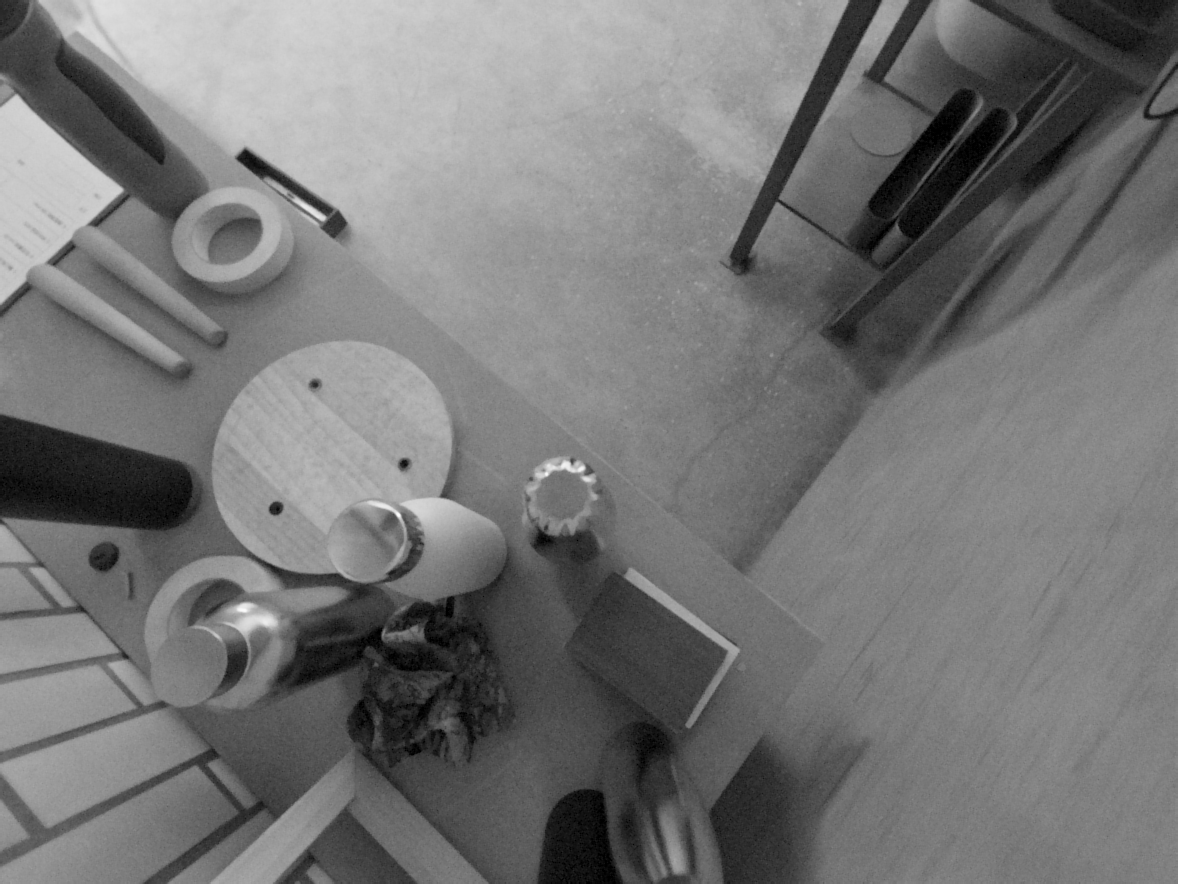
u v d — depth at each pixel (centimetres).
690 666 43.3
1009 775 34.7
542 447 52.6
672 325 138.3
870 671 55.5
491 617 48.8
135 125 48.7
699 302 139.8
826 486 116.9
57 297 53.7
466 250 143.5
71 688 41.6
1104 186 99.2
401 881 43.9
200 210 56.2
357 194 147.7
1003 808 33.5
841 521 93.8
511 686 47.4
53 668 42.1
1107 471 46.4
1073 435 54.2
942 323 130.0
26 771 34.2
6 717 36.1
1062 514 47.5
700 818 30.4
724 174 149.0
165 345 53.7
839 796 46.6
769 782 57.0
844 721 53.4
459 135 152.3
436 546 29.8
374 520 25.2
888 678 52.2
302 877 42.5
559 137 152.1
